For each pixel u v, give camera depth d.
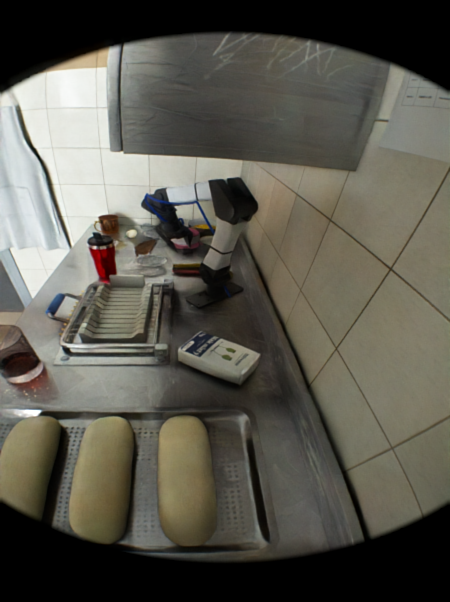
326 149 0.396
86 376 0.642
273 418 0.594
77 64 0.903
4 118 0.987
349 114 0.359
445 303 0.276
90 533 0.330
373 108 0.354
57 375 0.635
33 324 0.770
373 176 0.386
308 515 0.426
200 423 0.519
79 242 1.234
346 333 0.460
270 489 0.465
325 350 0.524
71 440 0.505
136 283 0.911
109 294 0.871
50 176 1.252
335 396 0.482
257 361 0.669
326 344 0.521
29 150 1.122
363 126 0.373
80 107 1.049
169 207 0.887
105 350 0.710
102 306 0.813
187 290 0.983
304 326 0.617
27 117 1.042
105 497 0.375
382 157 0.364
